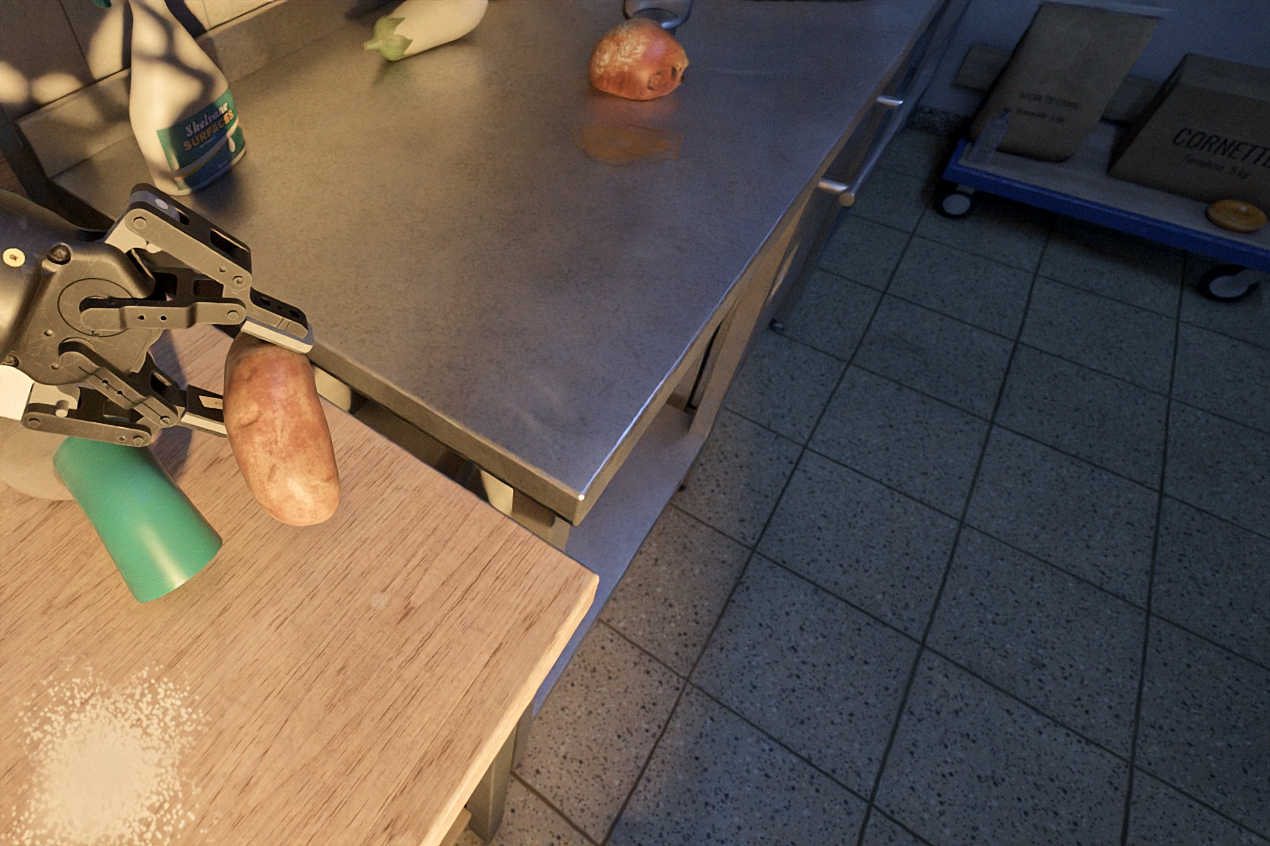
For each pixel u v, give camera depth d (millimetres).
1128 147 1759
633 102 739
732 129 694
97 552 430
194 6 747
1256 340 1638
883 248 1918
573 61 810
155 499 366
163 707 367
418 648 382
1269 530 1320
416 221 613
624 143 684
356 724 358
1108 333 1672
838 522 1368
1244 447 1444
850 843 1021
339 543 427
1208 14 1772
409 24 796
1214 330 1665
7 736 361
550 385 480
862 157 1354
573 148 683
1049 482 1408
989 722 1120
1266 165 1616
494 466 464
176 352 544
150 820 333
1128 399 1539
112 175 685
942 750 1097
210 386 519
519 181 648
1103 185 1794
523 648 380
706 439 1277
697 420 1261
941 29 1267
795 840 1026
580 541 1150
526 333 515
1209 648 1182
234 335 1033
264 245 599
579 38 851
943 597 1260
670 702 1161
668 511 1400
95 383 321
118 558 363
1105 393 1553
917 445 1481
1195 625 1208
